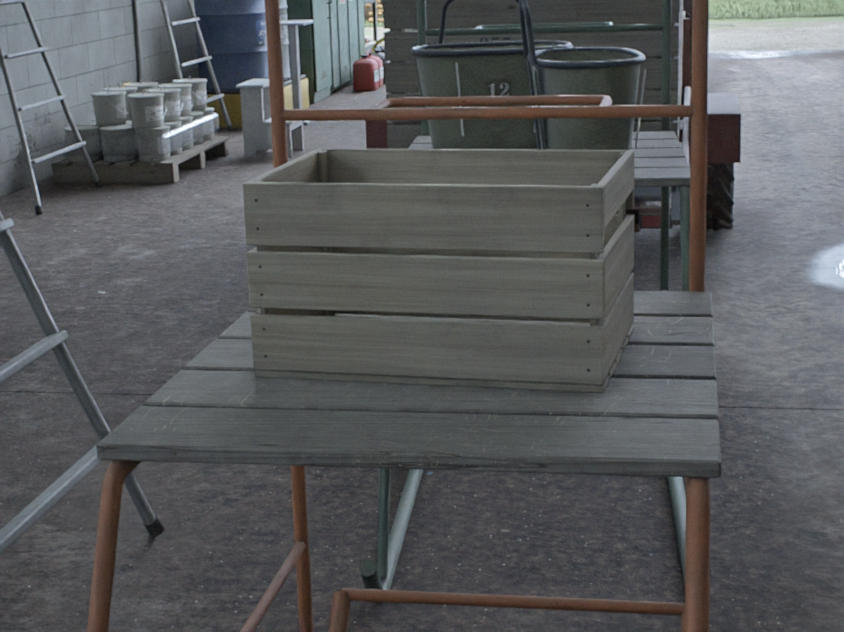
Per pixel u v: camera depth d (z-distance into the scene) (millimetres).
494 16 6179
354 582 3630
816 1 24455
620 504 4059
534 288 2032
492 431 1908
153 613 3500
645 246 7231
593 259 2008
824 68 15161
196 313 6242
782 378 5111
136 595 3598
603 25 4476
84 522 4057
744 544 3775
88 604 3559
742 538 3812
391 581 3583
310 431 1931
